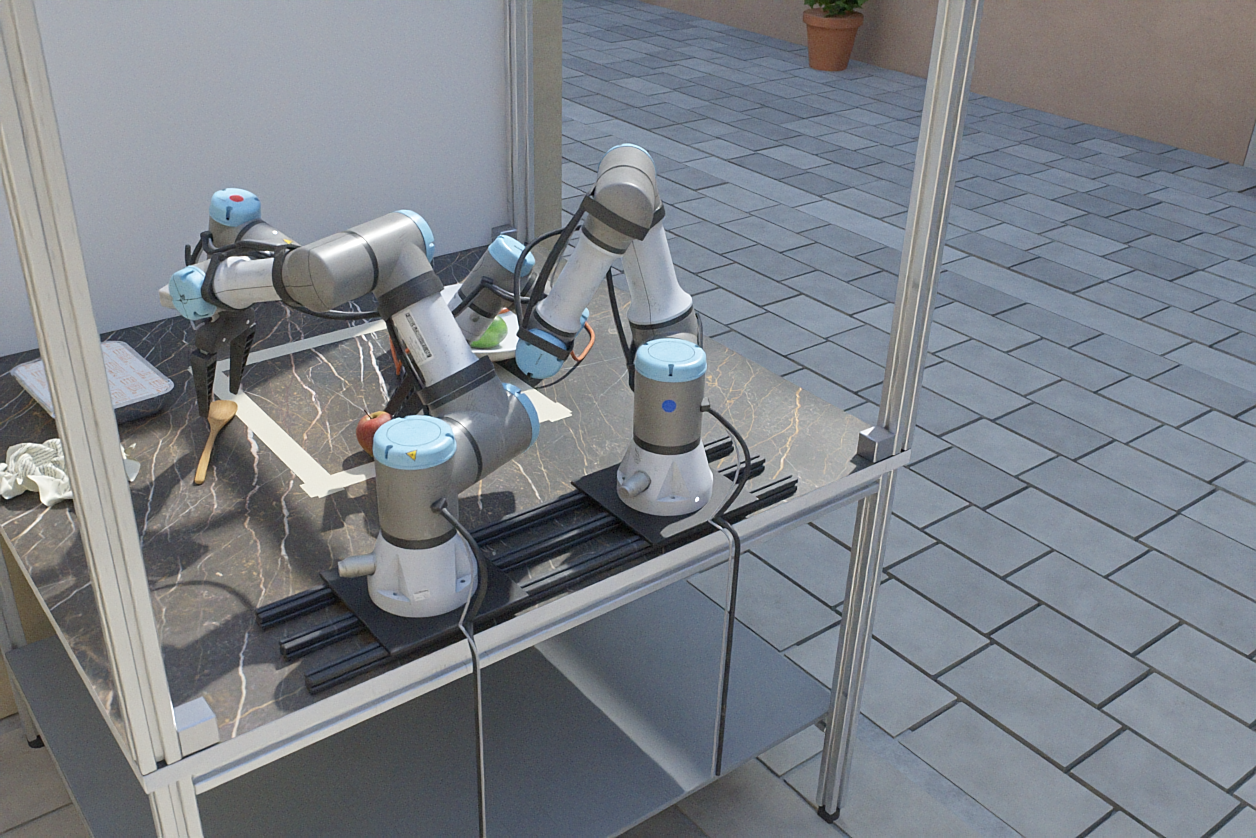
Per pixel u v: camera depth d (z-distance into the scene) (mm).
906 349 1734
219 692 1330
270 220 2196
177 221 2093
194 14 1974
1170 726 2431
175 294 1486
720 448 1796
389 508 1370
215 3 1987
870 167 5556
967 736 2391
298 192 2207
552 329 1551
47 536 1572
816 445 1833
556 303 1544
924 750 2354
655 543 1556
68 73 1896
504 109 2399
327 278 1343
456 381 1426
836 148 5799
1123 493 3184
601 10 8515
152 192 2048
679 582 2403
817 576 2832
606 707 2089
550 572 1503
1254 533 3044
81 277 986
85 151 1957
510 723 2049
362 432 1734
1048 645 2635
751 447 1822
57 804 2171
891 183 5359
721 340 3921
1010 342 3970
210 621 1434
